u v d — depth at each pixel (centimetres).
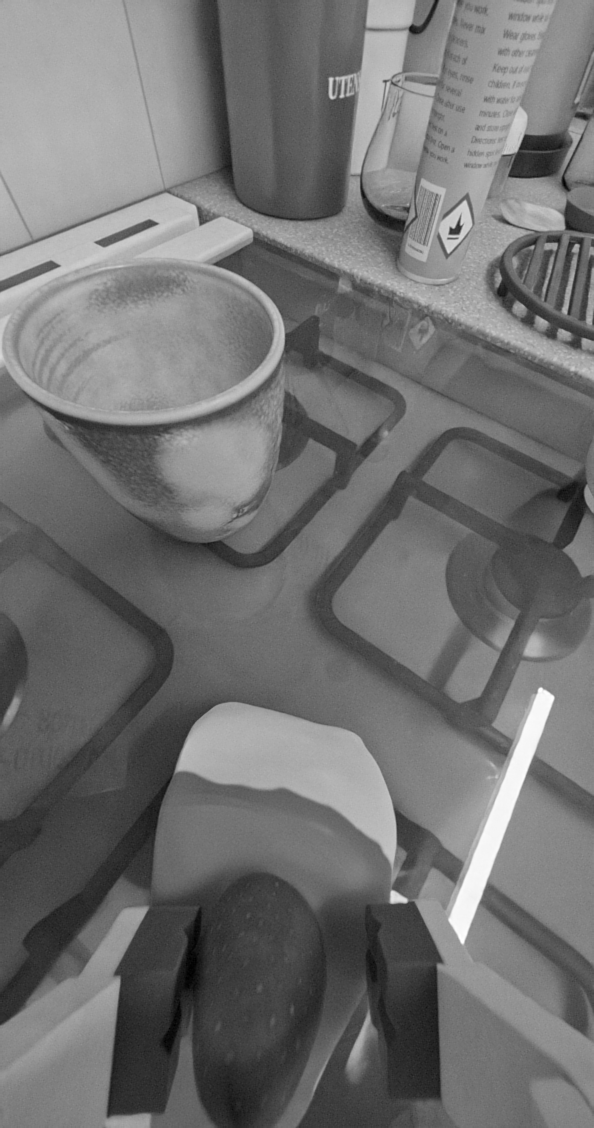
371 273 32.4
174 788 9.1
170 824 8.2
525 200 42.3
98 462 12.1
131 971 5.6
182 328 16.0
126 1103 5.3
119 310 14.7
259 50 27.3
